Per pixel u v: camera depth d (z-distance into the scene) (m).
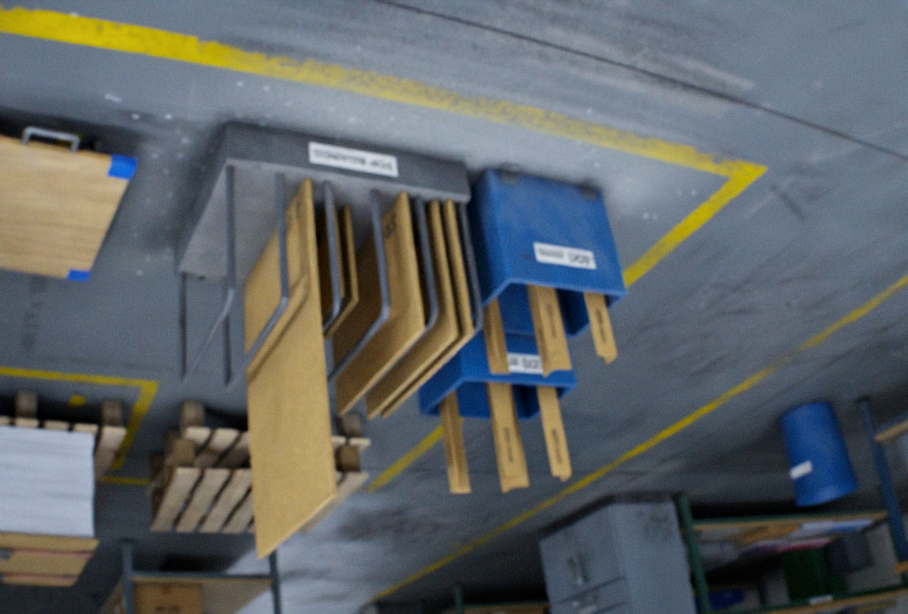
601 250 2.247
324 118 1.971
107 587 5.638
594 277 2.192
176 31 1.677
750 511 6.035
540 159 2.209
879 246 2.846
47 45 1.643
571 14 1.787
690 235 2.624
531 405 2.525
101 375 2.912
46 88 1.744
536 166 2.233
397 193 2.079
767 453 4.800
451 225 2.089
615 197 2.398
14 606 5.995
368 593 6.620
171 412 3.244
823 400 4.155
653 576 4.874
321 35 1.750
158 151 1.981
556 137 2.140
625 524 4.957
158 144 1.960
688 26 1.852
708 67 1.976
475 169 2.211
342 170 2.001
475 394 2.492
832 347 3.571
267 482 2.002
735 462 4.849
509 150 2.162
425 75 1.895
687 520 5.151
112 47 1.680
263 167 1.926
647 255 2.692
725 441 4.470
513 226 2.151
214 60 1.762
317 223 2.124
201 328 2.722
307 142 1.995
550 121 2.082
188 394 3.126
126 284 2.446
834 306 3.215
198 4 1.627
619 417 3.909
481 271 2.184
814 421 4.105
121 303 2.530
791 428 4.165
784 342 3.443
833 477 3.962
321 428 1.733
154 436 3.426
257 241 2.171
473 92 1.962
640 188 2.375
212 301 2.591
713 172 2.348
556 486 4.713
